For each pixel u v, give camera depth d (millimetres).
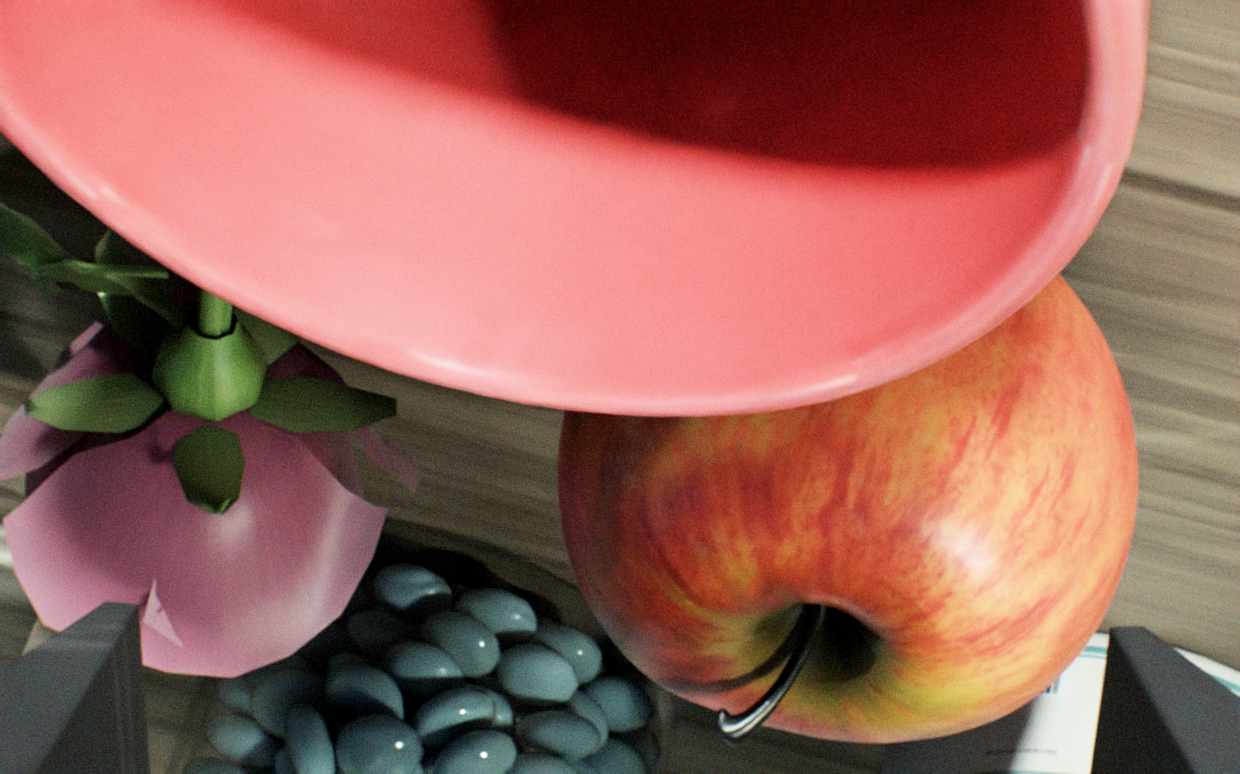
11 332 493
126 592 434
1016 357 381
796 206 296
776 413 373
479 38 313
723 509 374
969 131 281
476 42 313
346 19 308
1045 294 391
